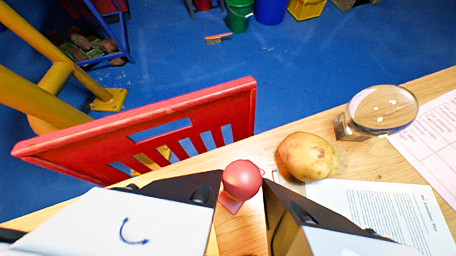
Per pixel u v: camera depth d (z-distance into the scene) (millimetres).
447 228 219
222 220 224
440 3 1804
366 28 1610
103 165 283
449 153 264
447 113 298
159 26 1631
